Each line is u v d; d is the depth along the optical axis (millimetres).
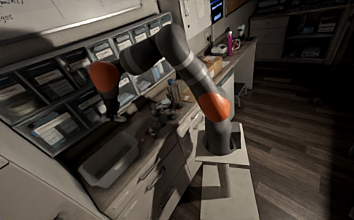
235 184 1572
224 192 1454
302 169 1580
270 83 2738
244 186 1544
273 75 2906
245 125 2126
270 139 1888
